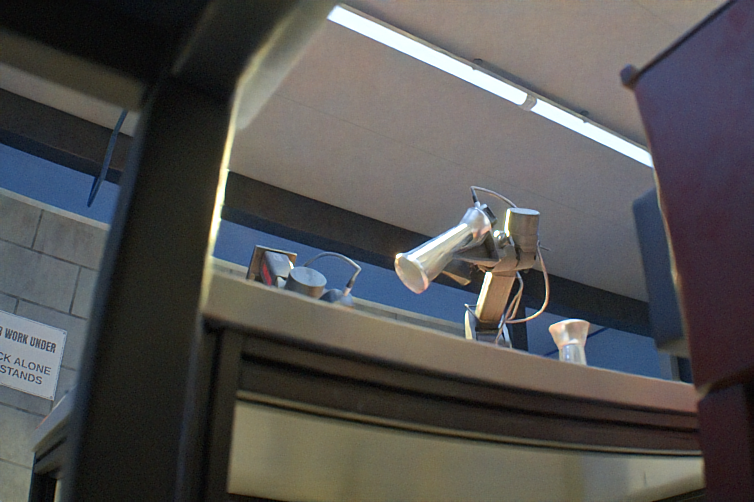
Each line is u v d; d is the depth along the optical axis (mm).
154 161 362
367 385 524
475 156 3322
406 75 2877
